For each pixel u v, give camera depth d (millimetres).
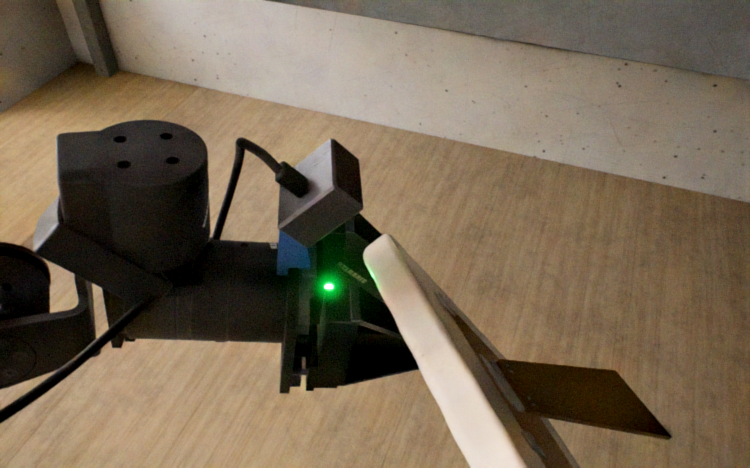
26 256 358
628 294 768
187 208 316
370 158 972
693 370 687
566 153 953
